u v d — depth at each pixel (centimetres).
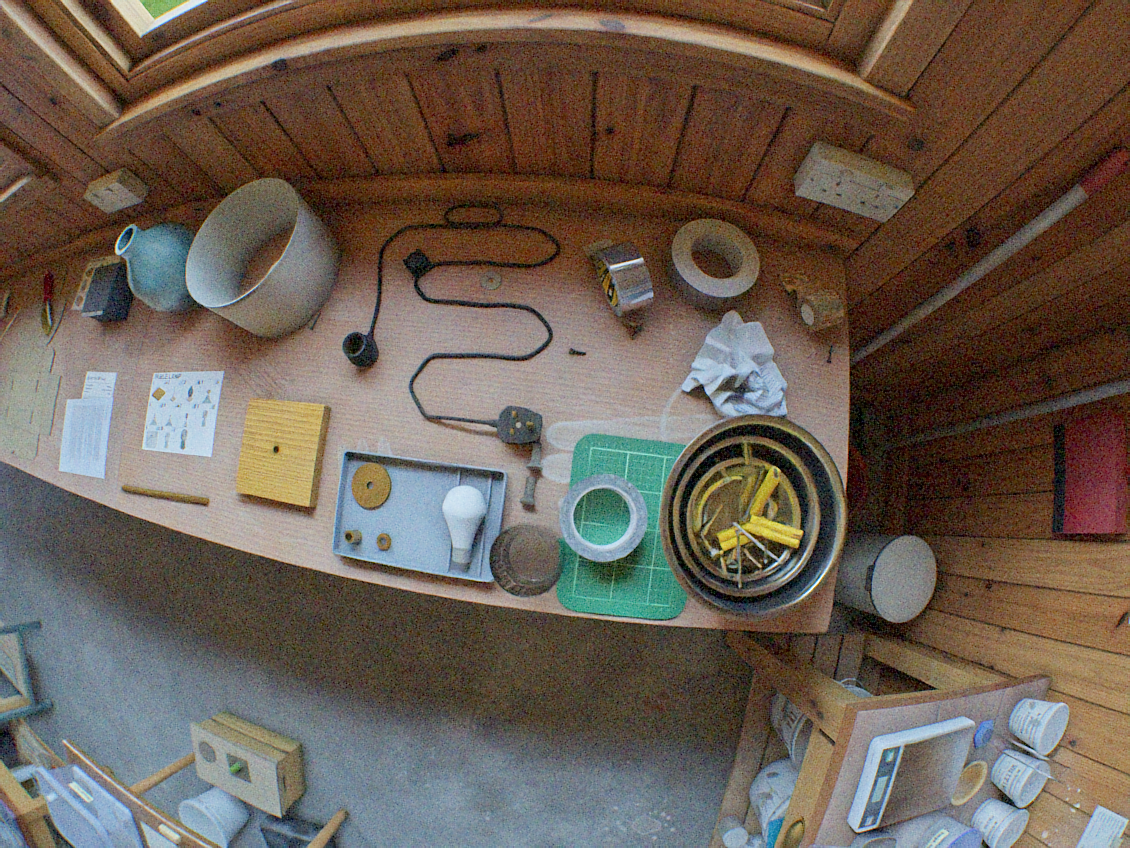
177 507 65.5
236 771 118.1
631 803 140.1
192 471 66.1
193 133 46.2
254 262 69.8
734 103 43.9
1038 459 79.5
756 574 58.9
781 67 34.1
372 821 139.0
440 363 67.3
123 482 66.1
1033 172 34.0
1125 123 16.5
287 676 145.1
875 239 63.2
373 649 146.4
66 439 67.0
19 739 116.9
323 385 67.2
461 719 143.9
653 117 49.1
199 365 68.0
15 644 123.3
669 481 54.9
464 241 69.3
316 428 64.4
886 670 129.6
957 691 65.3
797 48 33.6
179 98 35.3
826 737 75.0
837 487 55.7
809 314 66.4
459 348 67.5
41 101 22.9
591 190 64.3
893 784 56.6
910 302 79.1
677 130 50.8
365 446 66.3
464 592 64.1
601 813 139.8
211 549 149.8
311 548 64.8
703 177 59.5
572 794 140.7
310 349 67.9
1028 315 66.3
